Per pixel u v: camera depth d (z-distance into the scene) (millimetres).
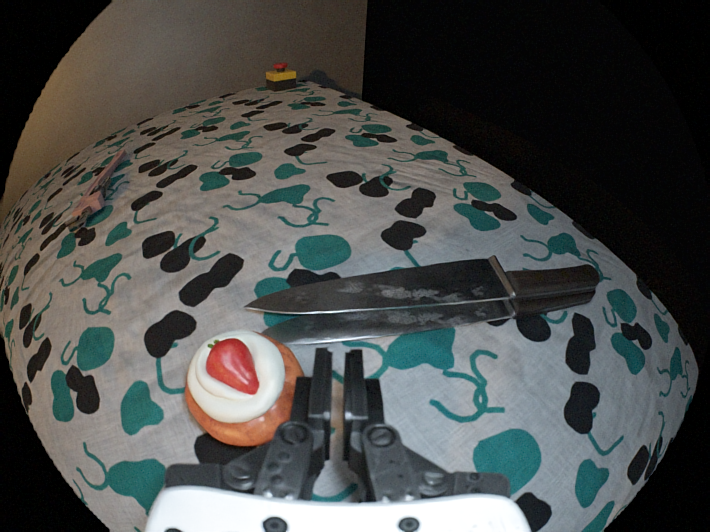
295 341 241
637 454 151
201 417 153
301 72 1015
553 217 405
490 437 196
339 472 179
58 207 395
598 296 297
